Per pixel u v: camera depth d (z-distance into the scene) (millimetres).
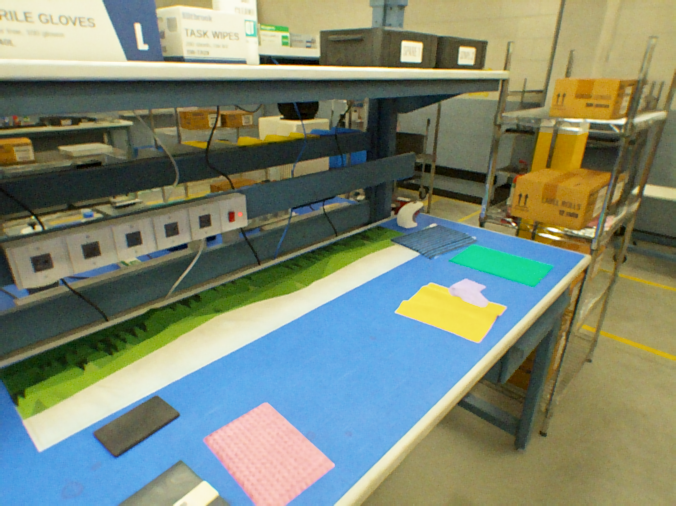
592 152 4289
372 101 1680
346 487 645
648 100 3485
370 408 797
